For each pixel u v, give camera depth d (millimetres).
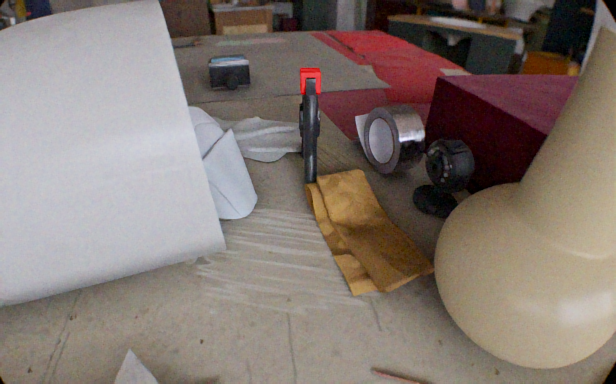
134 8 255
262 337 253
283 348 246
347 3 5290
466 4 3953
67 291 279
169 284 295
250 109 661
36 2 1041
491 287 191
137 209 225
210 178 323
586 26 2001
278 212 384
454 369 228
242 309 274
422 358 237
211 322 263
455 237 228
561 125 169
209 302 280
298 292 290
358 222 355
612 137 138
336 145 529
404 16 2629
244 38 1353
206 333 255
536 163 191
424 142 402
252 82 809
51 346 234
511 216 203
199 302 279
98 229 221
